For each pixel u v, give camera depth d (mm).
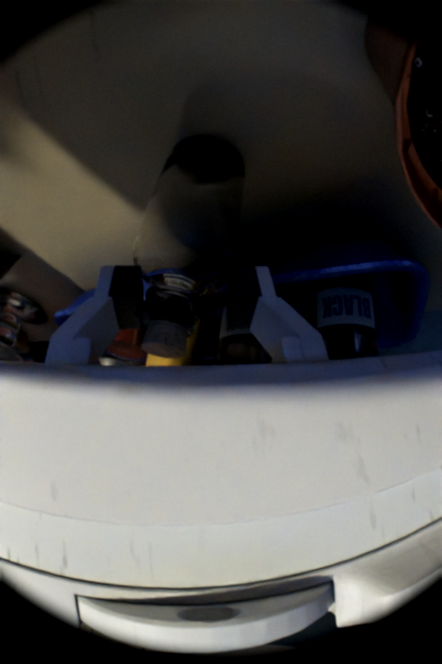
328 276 156
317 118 112
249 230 191
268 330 106
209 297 265
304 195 158
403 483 59
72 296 309
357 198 151
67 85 101
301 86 99
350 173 137
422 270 136
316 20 67
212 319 301
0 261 252
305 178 147
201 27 77
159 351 103
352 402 71
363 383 75
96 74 97
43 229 207
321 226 177
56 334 83
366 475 59
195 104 115
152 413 65
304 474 59
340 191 150
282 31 75
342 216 166
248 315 111
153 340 97
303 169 142
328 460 61
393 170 127
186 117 122
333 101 102
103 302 94
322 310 183
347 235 180
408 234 166
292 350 89
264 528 53
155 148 140
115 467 56
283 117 116
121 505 51
